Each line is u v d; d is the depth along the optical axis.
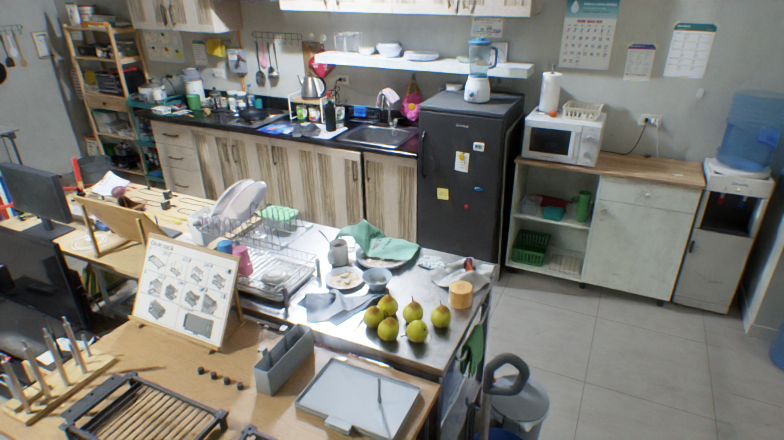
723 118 2.953
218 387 1.594
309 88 3.898
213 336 1.735
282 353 1.668
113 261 2.208
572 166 3.032
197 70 4.357
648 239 3.014
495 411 2.101
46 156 5.144
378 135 3.825
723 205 2.936
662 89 3.024
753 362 2.741
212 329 1.739
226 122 3.958
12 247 2.151
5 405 1.496
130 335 1.823
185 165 4.275
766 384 2.597
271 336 1.812
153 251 1.870
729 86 2.874
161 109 4.178
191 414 1.498
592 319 3.084
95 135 5.062
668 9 2.843
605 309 3.172
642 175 2.894
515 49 3.285
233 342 1.784
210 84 4.524
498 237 3.408
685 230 2.901
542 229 3.689
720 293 3.047
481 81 3.032
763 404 2.480
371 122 3.852
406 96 3.711
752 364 2.727
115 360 1.699
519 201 3.468
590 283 3.297
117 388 1.528
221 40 4.201
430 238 3.467
